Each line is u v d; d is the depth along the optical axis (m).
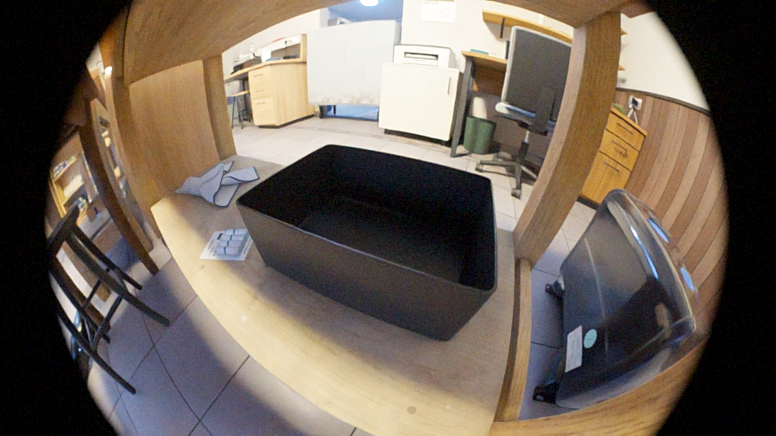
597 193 0.942
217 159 0.735
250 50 1.826
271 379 0.338
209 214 0.375
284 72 1.590
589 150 0.196
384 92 1.431
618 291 0.214
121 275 0.289
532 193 0.327
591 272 0.335
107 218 0.307
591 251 0.363
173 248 0.283
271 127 1.914
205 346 0.348
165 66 0.227
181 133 0.513
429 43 1.372
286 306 0.243
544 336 0.433
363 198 0.418
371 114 2.424
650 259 0.149
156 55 0.137
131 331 0.255
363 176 0.387
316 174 0.367
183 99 0.453
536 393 0.307
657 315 0.093
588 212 1.005
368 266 0.174
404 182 0.362
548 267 0.639
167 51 0.156
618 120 0.615
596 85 0.139
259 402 0.286
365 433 0.275
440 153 1.421
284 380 0.169
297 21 1.555
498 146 1.682
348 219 0.384
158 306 0.375
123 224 0.304
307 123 2.027
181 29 0.114
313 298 0.258
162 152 0.458
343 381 0.179
